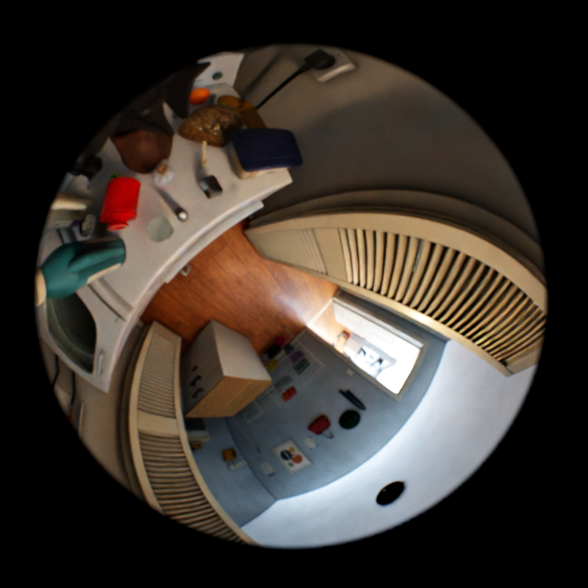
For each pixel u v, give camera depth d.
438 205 0.115
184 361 1.016
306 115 0.124
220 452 0.804
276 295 1.660
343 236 0.362
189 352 1.067
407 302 0.335
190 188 0.180
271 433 1.257
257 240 0.993
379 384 1.224
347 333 4.050
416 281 0.257
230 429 1.418
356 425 0.978
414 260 0.230
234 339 1.276
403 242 0.220
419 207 0.162
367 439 0.763
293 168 0.364
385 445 0.571
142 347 0.488
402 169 0.138
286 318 1.981
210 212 0.244
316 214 0.380
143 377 0.348
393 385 2.160
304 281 1.885
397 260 0.263
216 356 0.826
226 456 0.766
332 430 1.054
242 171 0.195
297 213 0.529
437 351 0.992
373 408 1.047
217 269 1.070
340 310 2.668
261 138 0.138
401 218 0.178
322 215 0.348
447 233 0.107
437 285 0.201
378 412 0.974
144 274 0.189
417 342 1.280
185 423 0.894
